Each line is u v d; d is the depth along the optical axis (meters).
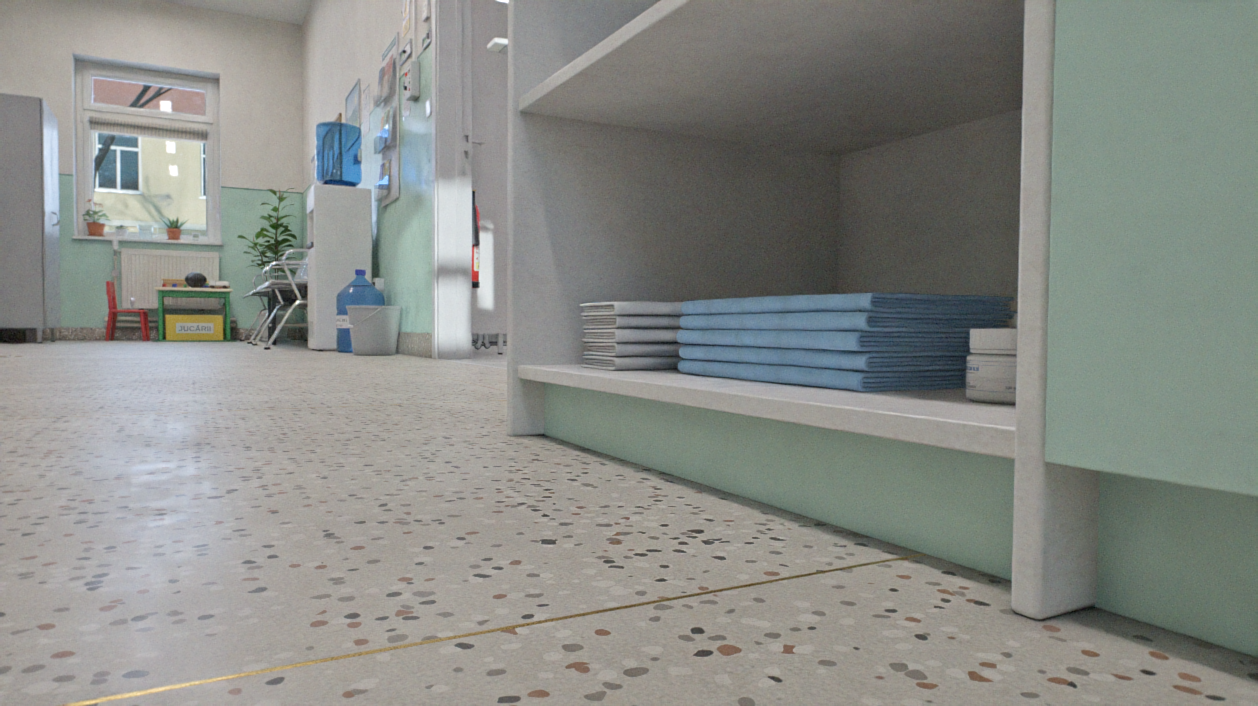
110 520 0.636
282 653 0.381
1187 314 0.360
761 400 0.650
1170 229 0.366
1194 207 0.357
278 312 7.801
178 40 7.729
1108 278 0.391
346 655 0.378
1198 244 0.356
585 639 0.400
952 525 0.536
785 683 0.352
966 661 0.377
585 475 0.843
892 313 0.700
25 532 0.598
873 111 1.111
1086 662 0.377
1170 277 0.366
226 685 0.347
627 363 1.005
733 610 0.443
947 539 0.539
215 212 8.118
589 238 1.182
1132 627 0.422
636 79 0.975
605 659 0.376
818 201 1.382
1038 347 0.426
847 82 0.981
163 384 2.077
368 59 5.200
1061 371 0.412
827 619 0.430
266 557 0.538
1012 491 0.496
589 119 1.165
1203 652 0.390
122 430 1.174
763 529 0.622
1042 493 0.426
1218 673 0.366
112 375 2.425
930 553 0.552
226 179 7.959
